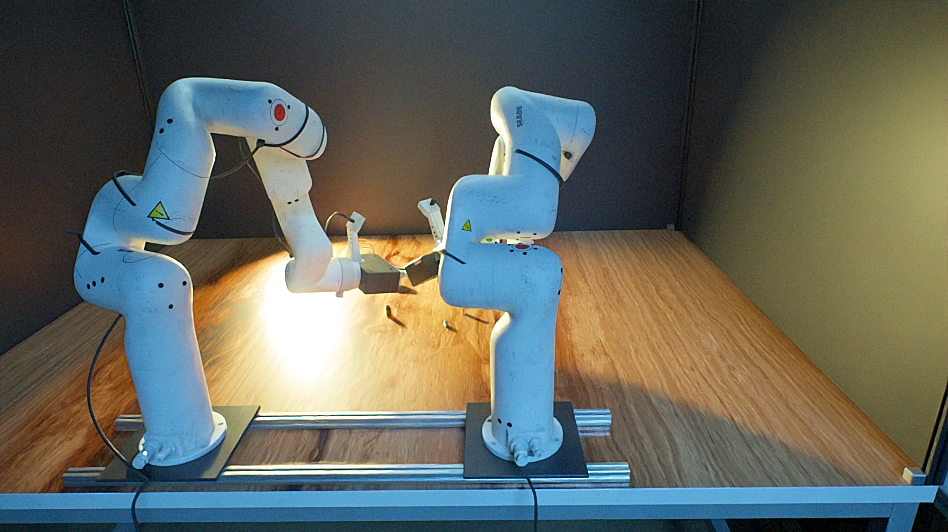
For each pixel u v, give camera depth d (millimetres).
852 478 838
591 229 1921
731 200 1497
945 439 797
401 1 1692
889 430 920
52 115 1412
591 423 965
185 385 858
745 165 1412
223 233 1953
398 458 907
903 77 873
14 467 913
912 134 857
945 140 796
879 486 823
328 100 1794
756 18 1339
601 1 1681
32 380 1153
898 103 885
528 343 799
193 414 877
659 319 1318
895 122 892
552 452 863
